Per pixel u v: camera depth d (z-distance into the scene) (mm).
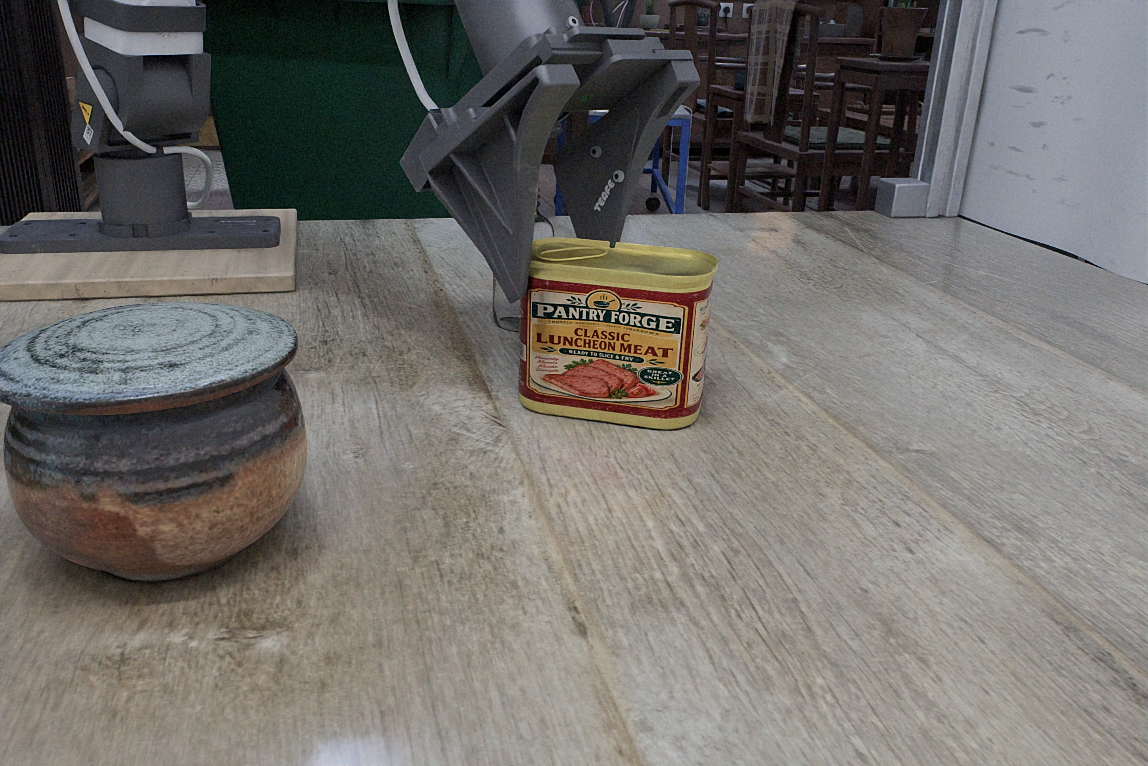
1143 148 806
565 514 416
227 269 697
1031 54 933
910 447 492
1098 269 851
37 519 327
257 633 332
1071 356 632
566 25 469
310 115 2119
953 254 883
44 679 307
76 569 364
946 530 415
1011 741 297
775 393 554
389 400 524
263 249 753
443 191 488
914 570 385
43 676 308
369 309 669
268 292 696
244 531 346
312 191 2204
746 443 490
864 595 367
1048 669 330
